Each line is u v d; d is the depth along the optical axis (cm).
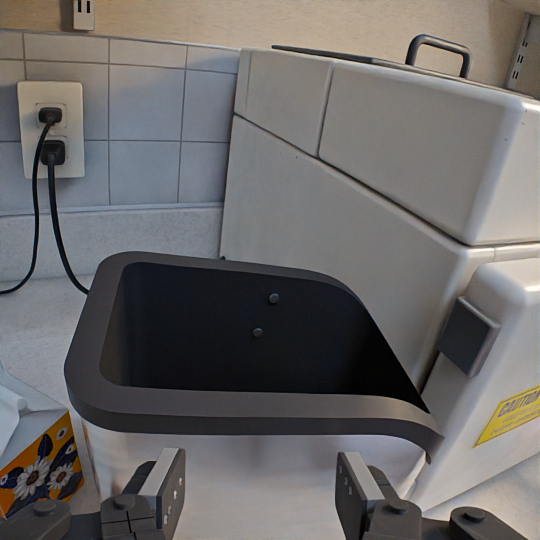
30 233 54.9
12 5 42.6
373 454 19.1
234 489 18.6
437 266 26.1
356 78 31.4
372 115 30.3
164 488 11.0
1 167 50.1
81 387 14.9
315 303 27.7
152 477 11.6
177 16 50.6
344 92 33.0
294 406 16.6
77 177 55.0
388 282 30.6
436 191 25.5
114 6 47.0
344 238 35.2
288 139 42.5
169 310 25.9
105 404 14.5
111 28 48.2
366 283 33.0
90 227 58.2
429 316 27.1
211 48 53.6
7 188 51.7
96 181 56.4
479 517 9.3
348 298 28.0
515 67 75.6
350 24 60.2
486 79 76.0
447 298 25.7
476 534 8.8
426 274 27.0
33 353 45.5
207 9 51.6
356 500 11.4
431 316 26.9
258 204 50.9
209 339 27.6
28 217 53.8
